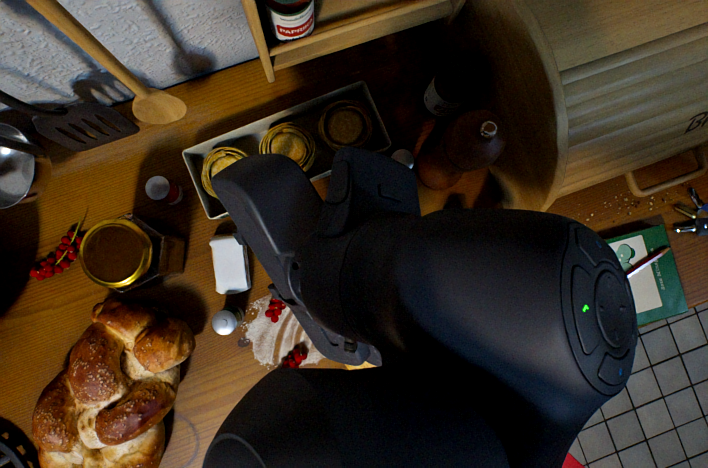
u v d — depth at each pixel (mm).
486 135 364
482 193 532
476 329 182
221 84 520
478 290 181
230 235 497
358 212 275
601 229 538
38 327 493
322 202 334
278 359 507
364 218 272
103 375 429
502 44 409
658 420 1411
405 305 211
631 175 491
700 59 392
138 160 509
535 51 365
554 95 365
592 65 377
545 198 431
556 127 375
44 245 498
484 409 199
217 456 165
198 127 516
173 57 466
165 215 508
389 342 246
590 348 161
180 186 508
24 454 486
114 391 435
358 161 288
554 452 185
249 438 156
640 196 494
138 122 512
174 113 450
